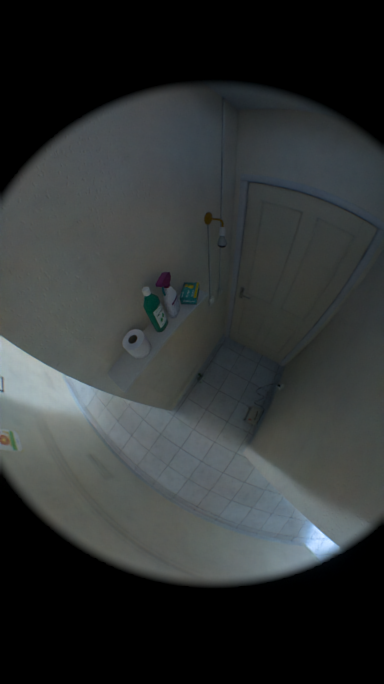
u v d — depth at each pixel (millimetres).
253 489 1114
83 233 247
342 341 757
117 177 213
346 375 575
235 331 2098
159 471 1248
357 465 210
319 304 1050
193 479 1217
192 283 817
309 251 802
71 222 197
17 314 156
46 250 175
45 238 157
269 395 1837
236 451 1437
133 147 167
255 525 767
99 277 372
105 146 112
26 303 175
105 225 292
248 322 1798
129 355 624
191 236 669
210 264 970
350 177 271
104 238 316
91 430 1335
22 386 682
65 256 234
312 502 241
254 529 726
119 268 428
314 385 895
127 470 1123
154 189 341
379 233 374
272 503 954
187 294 764
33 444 388
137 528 392
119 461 1190
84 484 503
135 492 830
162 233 508
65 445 718
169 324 722
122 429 1520
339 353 743
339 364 692
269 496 1026
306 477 384
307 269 910
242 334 2077
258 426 1573
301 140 247
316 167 342
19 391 598
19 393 584
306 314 1222
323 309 1056
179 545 365
